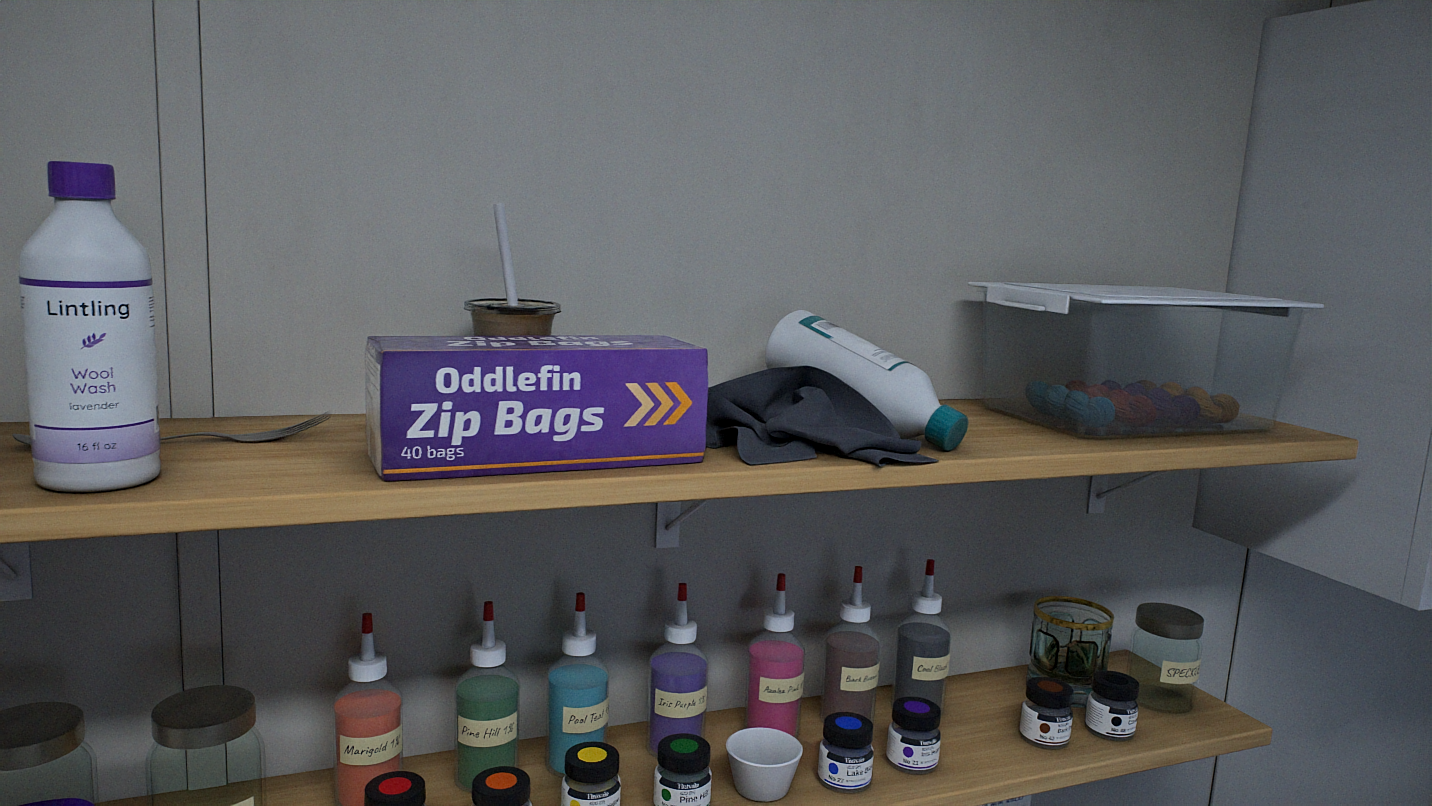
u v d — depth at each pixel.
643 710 1.027
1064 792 1.278
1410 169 1.019
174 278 0.792
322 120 0.815
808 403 0.824
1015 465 0.832
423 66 0.836
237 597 0.858
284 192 0.814
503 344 0.708
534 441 0.696
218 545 0.844
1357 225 1.071
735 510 1.024
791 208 0.986
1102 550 1.226
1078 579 1.219
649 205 0.931
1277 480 1.164
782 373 0.855
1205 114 1.161
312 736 0.904
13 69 0.732
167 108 0.769
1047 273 1.117
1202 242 1.195
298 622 0.881
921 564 1.126
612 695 1.010
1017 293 0.962
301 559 0.872
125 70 0.758
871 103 0.998
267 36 0.789
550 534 0.954
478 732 0.873
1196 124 1.159
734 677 1.060
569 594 0.972
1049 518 1.184
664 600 1.012
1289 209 1.143
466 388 0.670
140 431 0.615
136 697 0.842
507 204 0.883
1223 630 1.334
